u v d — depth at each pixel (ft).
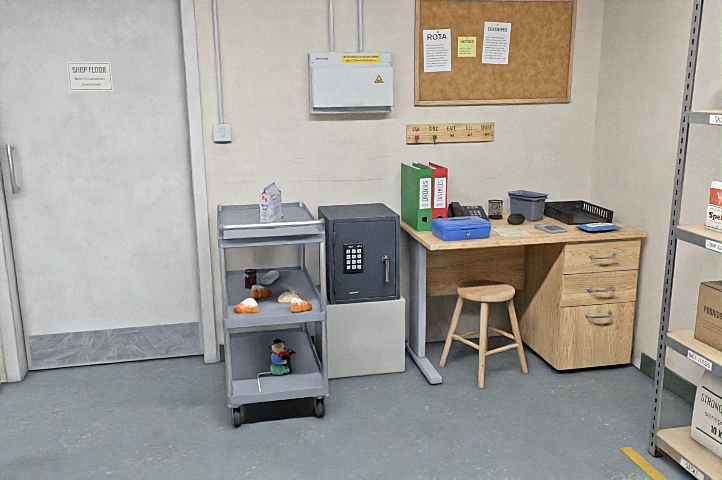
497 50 11.789
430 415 10.063
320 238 9.231
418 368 11.689
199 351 12.314
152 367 11.859
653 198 10.983
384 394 10.741
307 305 9.743
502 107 12.100
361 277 11.014
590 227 11.004
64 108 10.937
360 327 11.203
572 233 10.963
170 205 11.622
